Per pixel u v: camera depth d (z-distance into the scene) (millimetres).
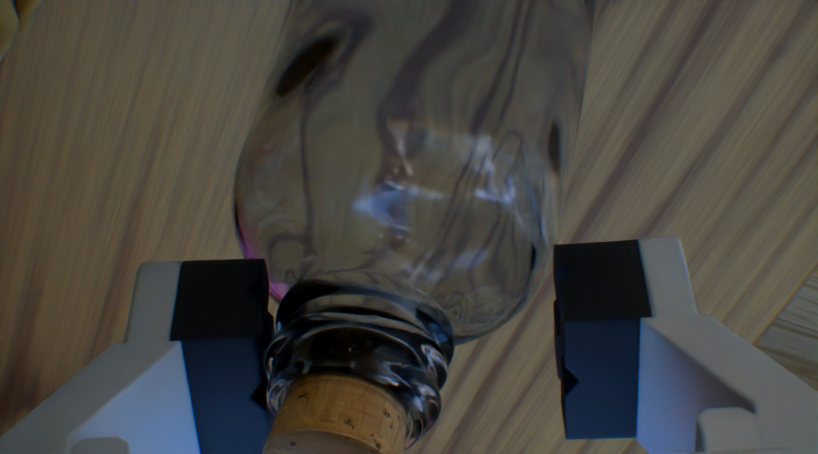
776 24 261
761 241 296
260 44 283
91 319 345
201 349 193
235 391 197
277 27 279
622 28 267
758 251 298
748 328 314
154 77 292
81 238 327
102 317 344
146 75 292
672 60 270
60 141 308
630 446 346
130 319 195
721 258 301
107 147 307
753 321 312
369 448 183
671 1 262
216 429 200
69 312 345
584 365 195
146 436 190
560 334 206
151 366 188
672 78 273
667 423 193
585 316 192
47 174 315
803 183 285
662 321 190
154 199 315
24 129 307
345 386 187
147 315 196
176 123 300
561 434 347
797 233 293
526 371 334
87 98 299
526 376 335
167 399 192
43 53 292
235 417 199
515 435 349
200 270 203
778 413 175
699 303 311
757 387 178
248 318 195
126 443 177
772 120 276
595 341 193
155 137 303
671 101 276
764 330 314
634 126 282
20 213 325
